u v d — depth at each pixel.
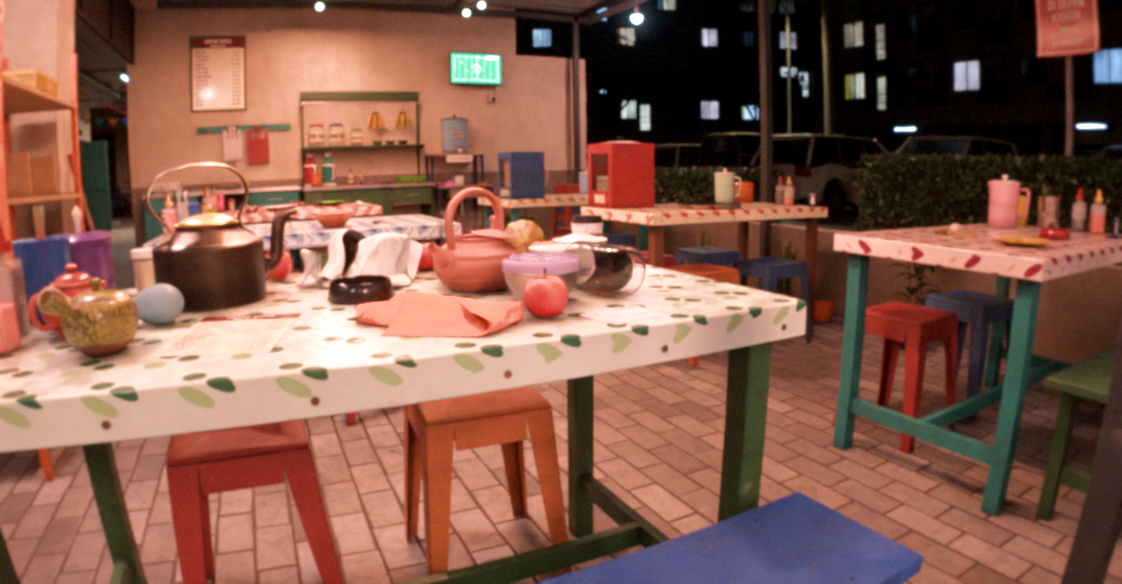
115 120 12.135
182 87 5.169
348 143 5.926
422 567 1.438
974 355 2.137
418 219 2.761
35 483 1.675
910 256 1.686
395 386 0.677
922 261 1.650
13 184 1.777
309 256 1.116
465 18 6.239
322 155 5.834
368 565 1.436
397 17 5.940
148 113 5.067
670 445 2.135
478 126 6.473
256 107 5.496
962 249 1.533
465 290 1.045
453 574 1.126
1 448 0.498
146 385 0.568
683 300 0.961
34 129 2.296
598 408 2.504
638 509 1.712
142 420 0.562
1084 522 0.788
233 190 5.069
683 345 0.840
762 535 0.817
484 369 0.720
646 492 1.811
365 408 0.665
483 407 1.313
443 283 1.062
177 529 1.013
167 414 0.573
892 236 1.856
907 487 1.714
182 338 0.747
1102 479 0.766
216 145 5.386
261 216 3.727
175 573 1.330
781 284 4.074
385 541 1.548
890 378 2.318
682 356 0.842
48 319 0.712
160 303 0.799
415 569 1.429
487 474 1.943
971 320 2.154
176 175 5.262
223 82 5.316
